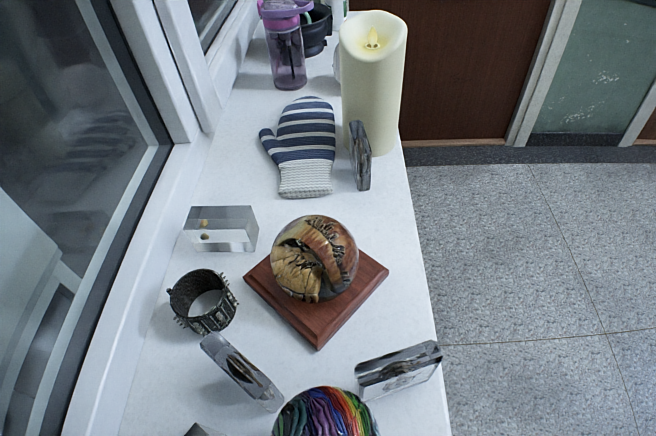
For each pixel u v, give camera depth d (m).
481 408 1.131
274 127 0.614
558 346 1.244
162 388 0.340
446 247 1.559
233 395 0.335
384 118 0.495
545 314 1.330
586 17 1.395
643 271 1.413
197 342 0.371
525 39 1.532
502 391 1.161
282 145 0.550
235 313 0.392
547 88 1.673
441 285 1.440
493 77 1.693
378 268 0.399
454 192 1.770
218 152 0.577
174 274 0.428
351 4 1.438
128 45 0.393
